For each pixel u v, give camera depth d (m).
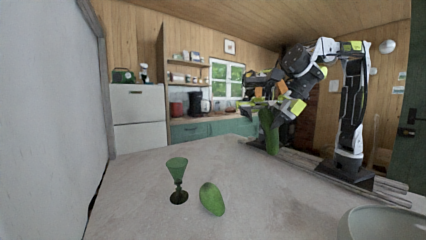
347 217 0.249
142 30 1.640
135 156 0.738
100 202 0.393
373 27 1.856
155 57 1.773
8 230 0.104
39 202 0.179
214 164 0.658
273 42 2.709
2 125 0.128
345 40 2.196
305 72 0.317
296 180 0.516
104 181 0.501
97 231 0.299
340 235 0.230
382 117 1.872
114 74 1.155
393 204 0.338
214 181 0.521
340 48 0.337
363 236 0.251
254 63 2.899
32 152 0.179
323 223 0.323
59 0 0.275
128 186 0.479
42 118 0.204
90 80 0.513
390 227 0.253
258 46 2.906
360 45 0.364
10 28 0.141
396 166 0.848
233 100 2.747
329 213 0.352
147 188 0.472
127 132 1.159
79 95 0.381
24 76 0.169
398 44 1.637
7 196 0.115
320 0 1.446
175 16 1.836
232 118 1.954
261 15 1.809
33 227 0.152
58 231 0.210
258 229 0.319
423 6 0.651
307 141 2.924
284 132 2.819
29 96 0.179
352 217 0.279
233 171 0.593
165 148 0.867
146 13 1.637
